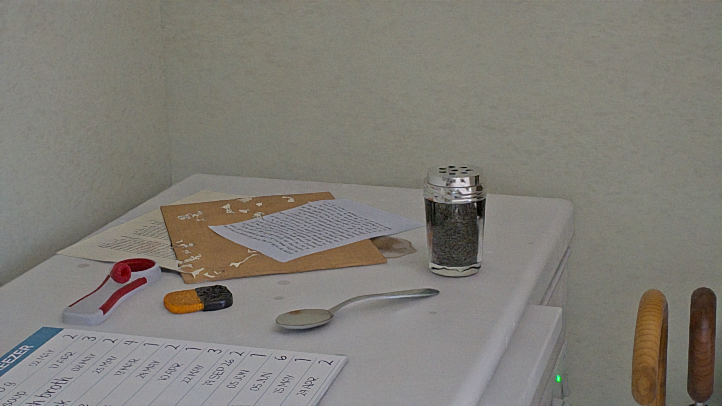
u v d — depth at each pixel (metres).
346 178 1.667
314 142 1.666
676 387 1.602
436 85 1.588
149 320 1.143
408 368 1.027
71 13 1.465
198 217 1.443
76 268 1.290
